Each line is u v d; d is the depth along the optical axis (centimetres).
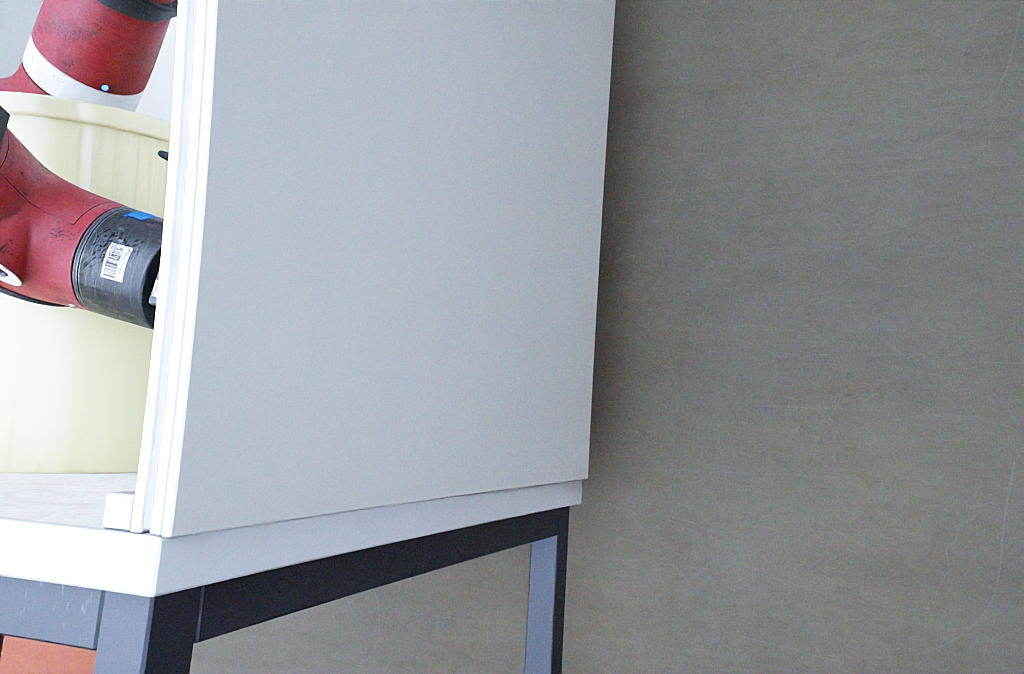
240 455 46.2
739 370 113.7
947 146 107.4
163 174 76.9
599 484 119.4
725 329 114.9
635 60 123.6
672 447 116.0
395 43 59.0
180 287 43.6
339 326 53.7
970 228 105.5
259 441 47.5
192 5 45.4
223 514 45.3
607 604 117.3
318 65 51.6
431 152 63.5
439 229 64.8
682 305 117.4
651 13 123.4
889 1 111.7
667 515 115.4
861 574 106.1
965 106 107.2
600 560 118.3
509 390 76.8
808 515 108.9
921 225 107.5
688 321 116.9
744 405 113.0
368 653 130.4
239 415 46.0
